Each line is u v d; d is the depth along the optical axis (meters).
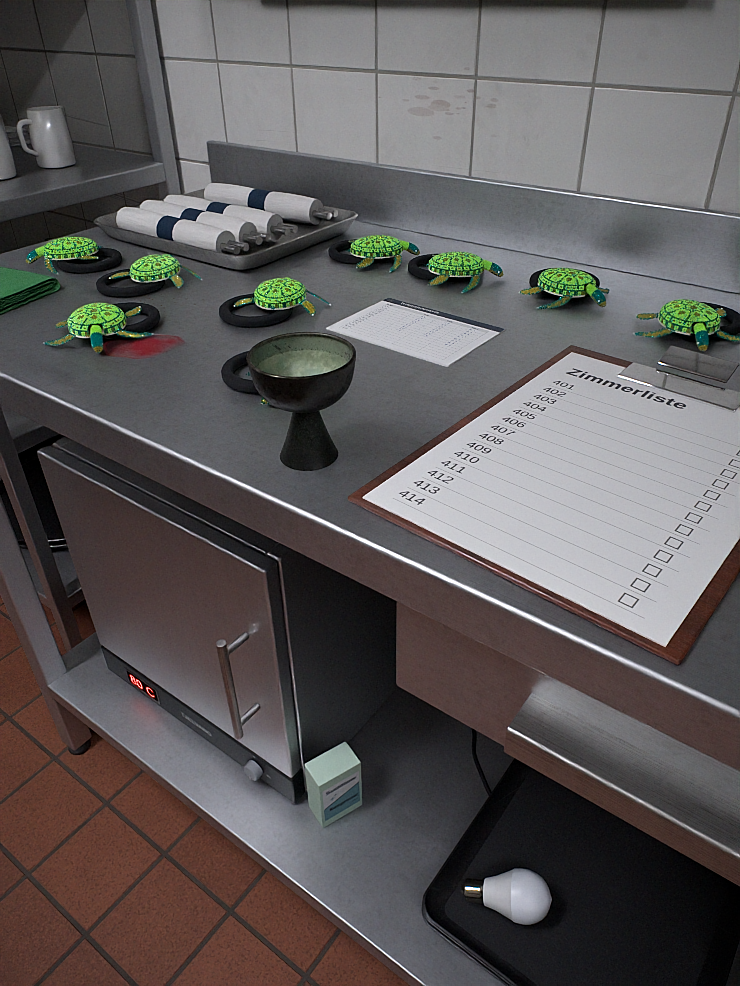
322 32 0.978
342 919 0.899
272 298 0.753
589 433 0.555
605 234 0.859
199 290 0.837
